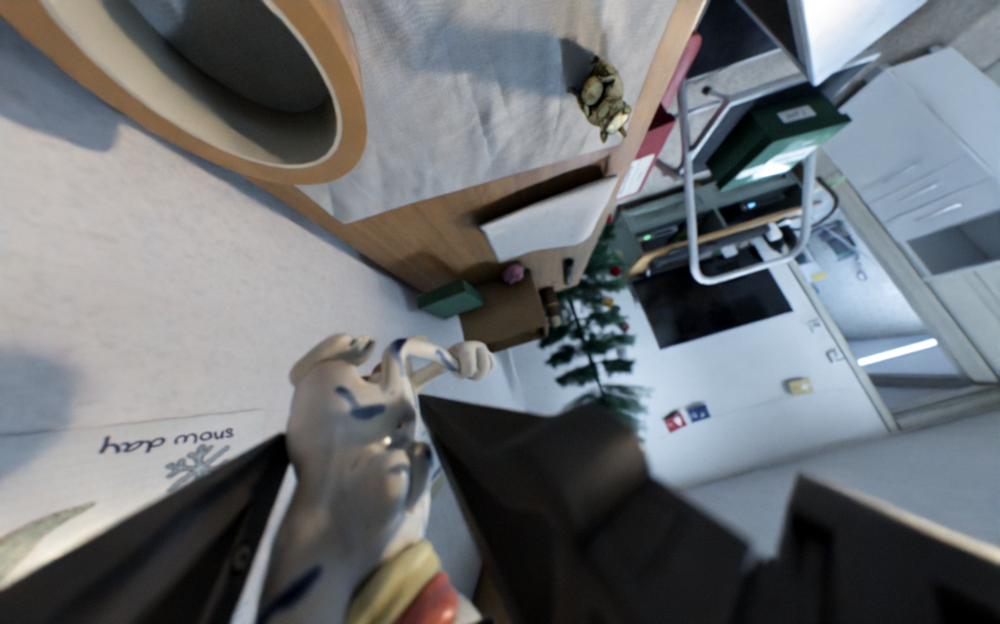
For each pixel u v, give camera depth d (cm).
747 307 146.7
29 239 8.9
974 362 145.8
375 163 17.8
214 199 15.8
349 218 22.1
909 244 105.0
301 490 5.2
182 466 11.1
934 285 150.6
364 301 29.3
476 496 5.8
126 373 10.3
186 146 10.2
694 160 65.0
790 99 52.7
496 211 27.2
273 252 19.1
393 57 12.5
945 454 113.8
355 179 18.6
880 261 181.9
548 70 15.0
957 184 88.3
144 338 11.1
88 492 8.6
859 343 343.3
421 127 16.3
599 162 24.0
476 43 12.8
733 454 148.8
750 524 109.8
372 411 6.9
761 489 128.9
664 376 165.1
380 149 16.9
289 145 12.6
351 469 5.8
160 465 10.4
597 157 23.3
